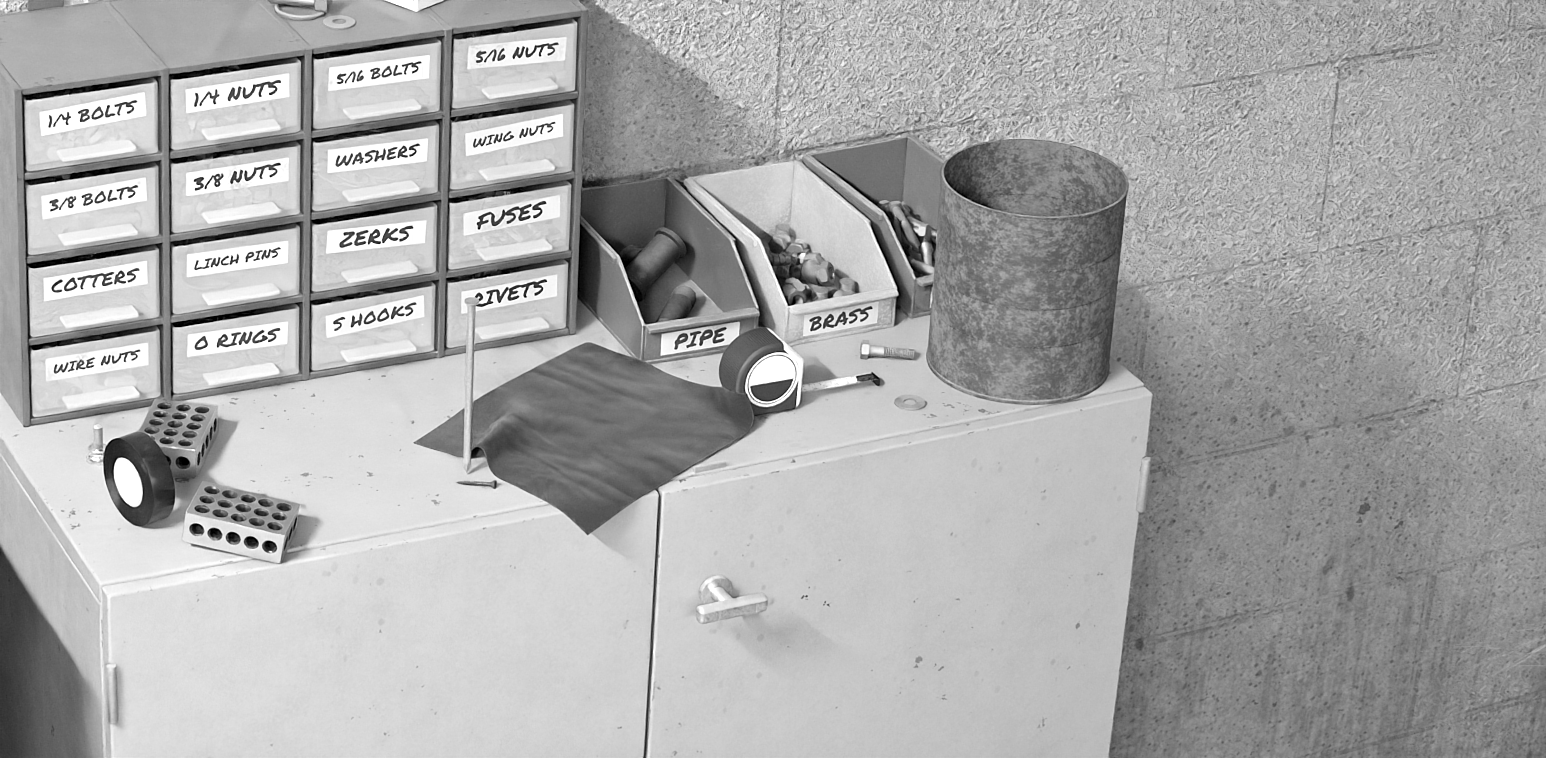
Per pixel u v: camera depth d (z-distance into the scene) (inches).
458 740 122.30
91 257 127.42
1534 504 161.10
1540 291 156.67
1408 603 160.22
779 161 139.57
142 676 116.90
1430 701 162.98
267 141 124.30
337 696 119.90
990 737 130.97
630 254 133.88
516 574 120.79
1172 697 156.74
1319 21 146.84
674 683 124.78
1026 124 143.16
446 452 123.57
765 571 124.52
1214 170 147.44
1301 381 153.13
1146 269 147.89
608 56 135.20
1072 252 125.34
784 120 138.97
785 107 138.78
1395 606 159.98
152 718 117.59
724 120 137.98
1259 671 158.18
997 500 127.20
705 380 128.55
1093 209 129.85
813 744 128.00
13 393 125.19
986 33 140.97
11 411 125.64
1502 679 164.33
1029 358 126.62
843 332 131.53
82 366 124.59
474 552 119.88
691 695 125.23
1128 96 144.62
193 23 125.34
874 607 126.84
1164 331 149.34
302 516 119.87
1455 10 149.37
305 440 124.33
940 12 139.86
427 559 119.31
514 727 122.96
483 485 121.79
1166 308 148.96
